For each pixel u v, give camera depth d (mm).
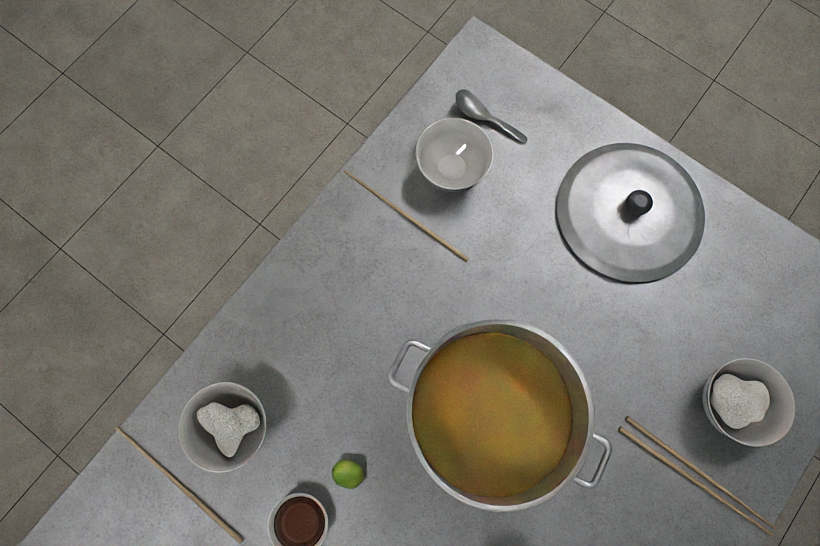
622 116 940
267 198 1691
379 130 933
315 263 880
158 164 1716
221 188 1698
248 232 1666
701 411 829
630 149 910
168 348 1586
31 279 1631
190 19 1835
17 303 1615
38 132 1740
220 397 812
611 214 877
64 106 1761
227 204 1687
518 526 791
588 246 871
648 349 850
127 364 1575
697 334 855
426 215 899
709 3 1855
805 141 1740
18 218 1674
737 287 873
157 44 1813
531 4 1852
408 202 904
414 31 1827
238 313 861
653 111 1763
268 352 847
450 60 964
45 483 1501
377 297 867
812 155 1729
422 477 806
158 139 1735
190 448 772
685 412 828
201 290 1625
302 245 886
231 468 756
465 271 877
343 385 836
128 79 1784
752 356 848
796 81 1789
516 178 914
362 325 857
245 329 855
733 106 1767
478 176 889
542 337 722
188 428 783
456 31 1828
